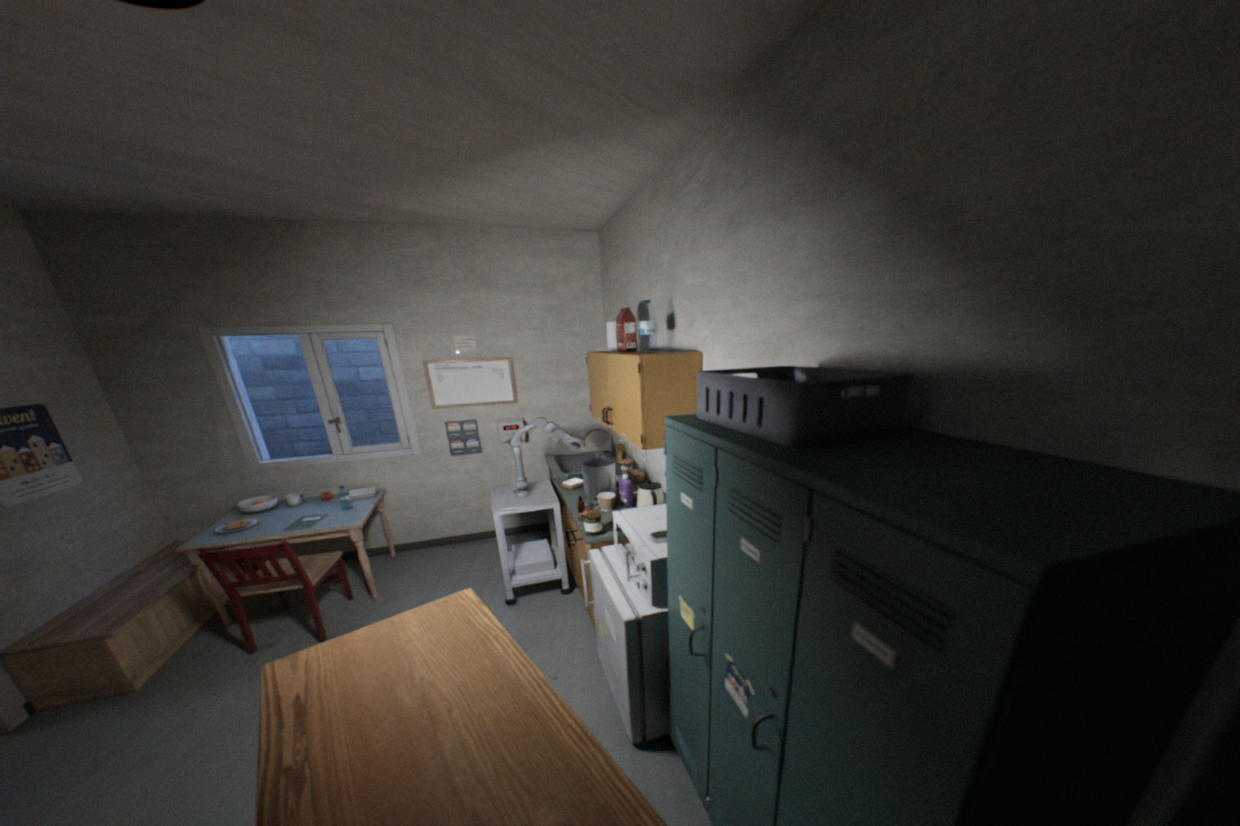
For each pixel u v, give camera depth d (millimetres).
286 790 900
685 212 1840
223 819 1496
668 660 1599
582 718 1848
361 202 2319
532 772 920
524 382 3285
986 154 767
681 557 1263
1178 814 160
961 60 782
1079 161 653
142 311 2520
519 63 1212
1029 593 408
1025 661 439
